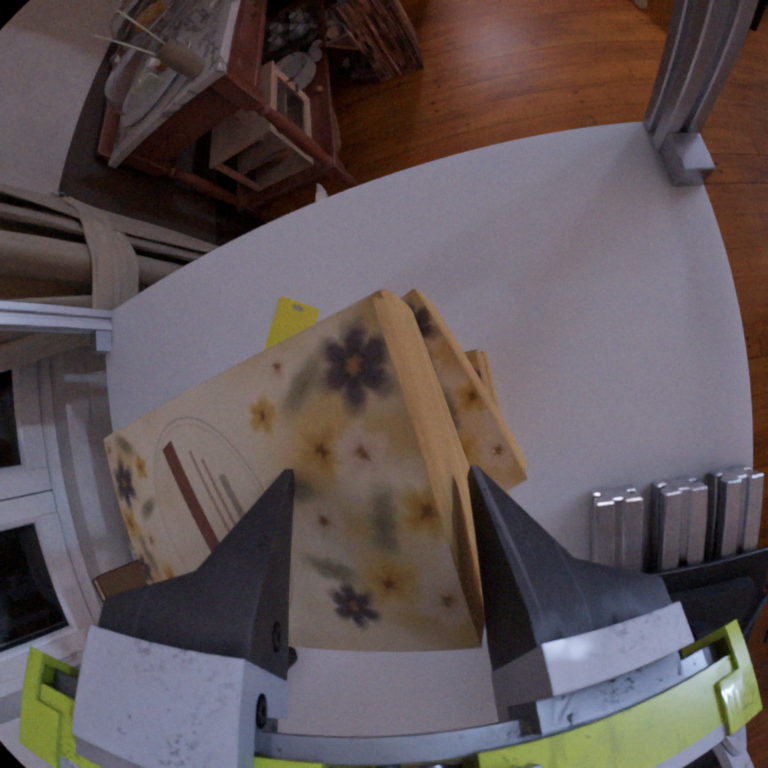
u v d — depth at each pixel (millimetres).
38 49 375
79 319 502
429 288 341
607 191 274
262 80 942
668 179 250
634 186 264
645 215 263
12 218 403
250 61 699
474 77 1145
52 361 708
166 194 993
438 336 175
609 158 270
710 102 162
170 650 50
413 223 343
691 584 217
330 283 380
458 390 173
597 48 943
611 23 892
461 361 176
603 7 886
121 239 666
